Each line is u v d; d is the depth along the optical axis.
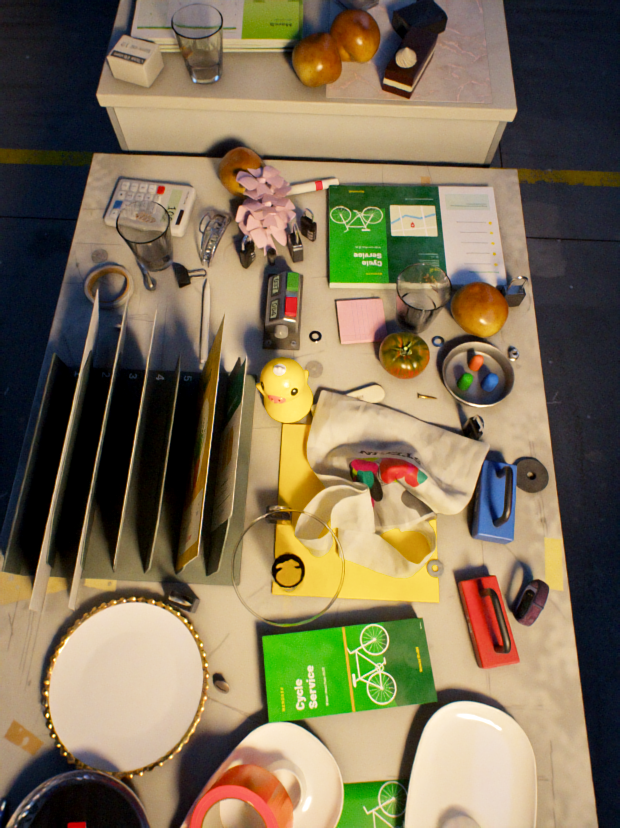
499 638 0.734
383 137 1.052
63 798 0.676
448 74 1.012
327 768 0.691
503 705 0.727
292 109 1.001
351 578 0.780
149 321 0.936
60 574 0.779
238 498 0.820
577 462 1.681
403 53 0.941
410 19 1.015
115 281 0.965
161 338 0.924
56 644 0.751
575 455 1.689
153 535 0.713
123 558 0.787
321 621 0.764
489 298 0.872
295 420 0.852
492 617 0.744
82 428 0.859
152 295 0.955
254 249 0.963
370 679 0.710
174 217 0.993
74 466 0.836
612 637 1.501
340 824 0.678
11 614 0.765
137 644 0.746
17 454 1.682
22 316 1.858
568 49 2.347
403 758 0.704
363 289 0.961
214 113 1.020
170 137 1.075
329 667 0.715
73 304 0.947
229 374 0.894
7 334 1.833
